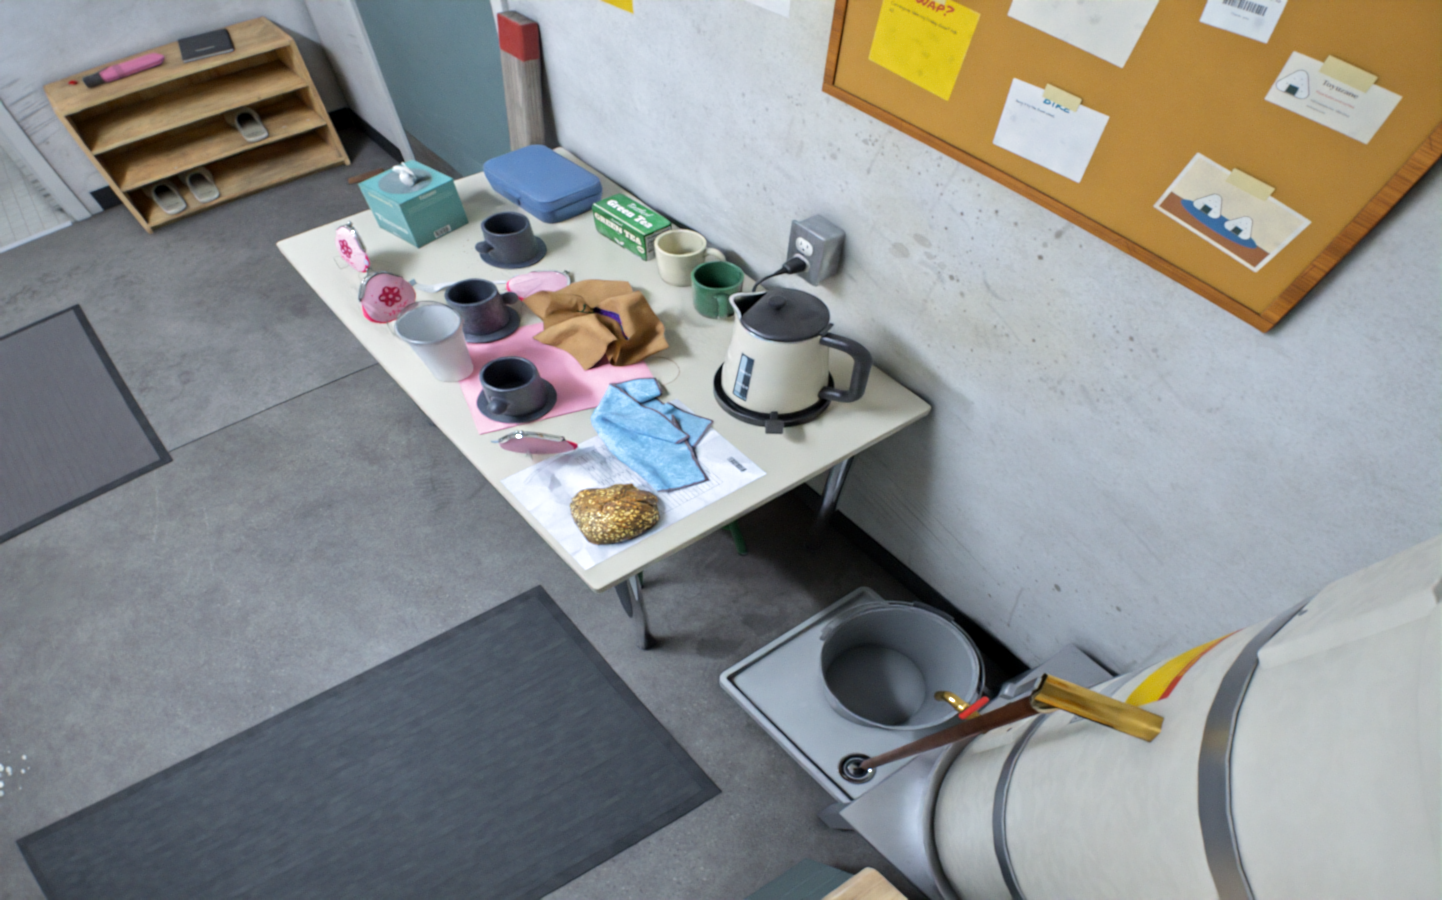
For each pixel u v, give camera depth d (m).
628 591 1.275
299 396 2.086
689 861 1.444
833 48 0.892
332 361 2.165
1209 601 1.056
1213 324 0.780
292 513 1.868
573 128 1.562
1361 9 0.485
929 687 1.612
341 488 1.917
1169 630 1.168
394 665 1.651
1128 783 0.625
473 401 1.204
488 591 1.769
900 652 1.674
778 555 1.853
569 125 1.566
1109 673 1.384
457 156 2.231
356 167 2.725
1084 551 1.206
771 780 1.545
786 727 1.578
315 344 2.201
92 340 2.181
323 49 2.571
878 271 1.139
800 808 1.513
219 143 2.455
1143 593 1.160
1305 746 0.433
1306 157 0.592
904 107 0.881
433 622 1.718
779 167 1.150
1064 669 1.326
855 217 1.097
